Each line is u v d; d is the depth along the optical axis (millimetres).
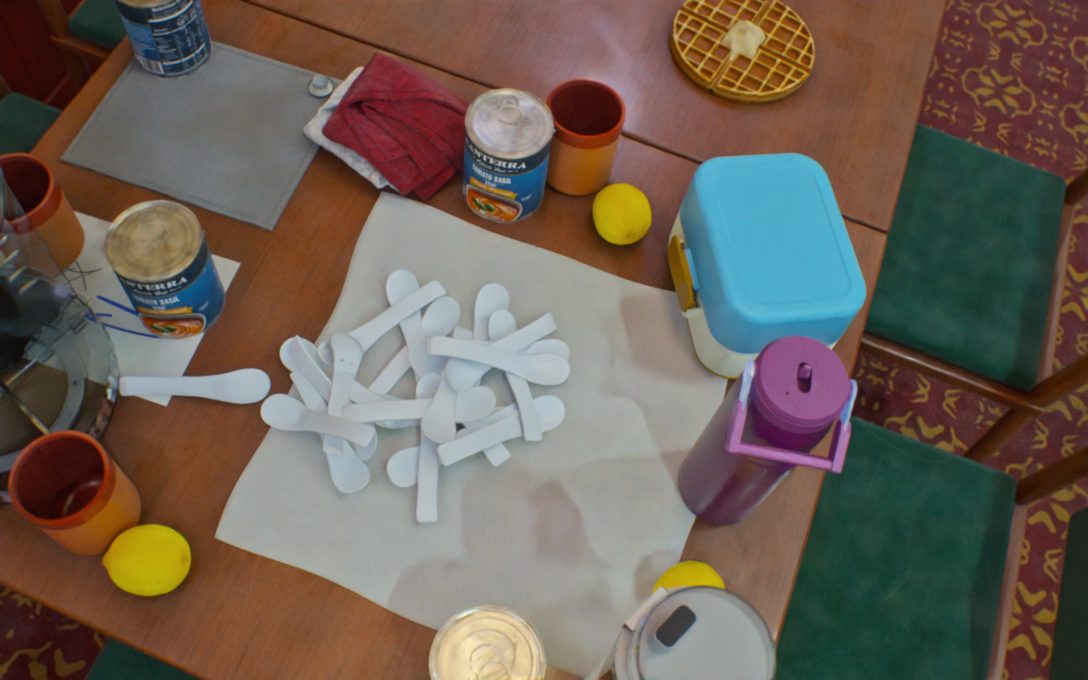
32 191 972
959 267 1420
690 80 1174
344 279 1010
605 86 1025
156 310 911
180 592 853
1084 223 2087
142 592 816
